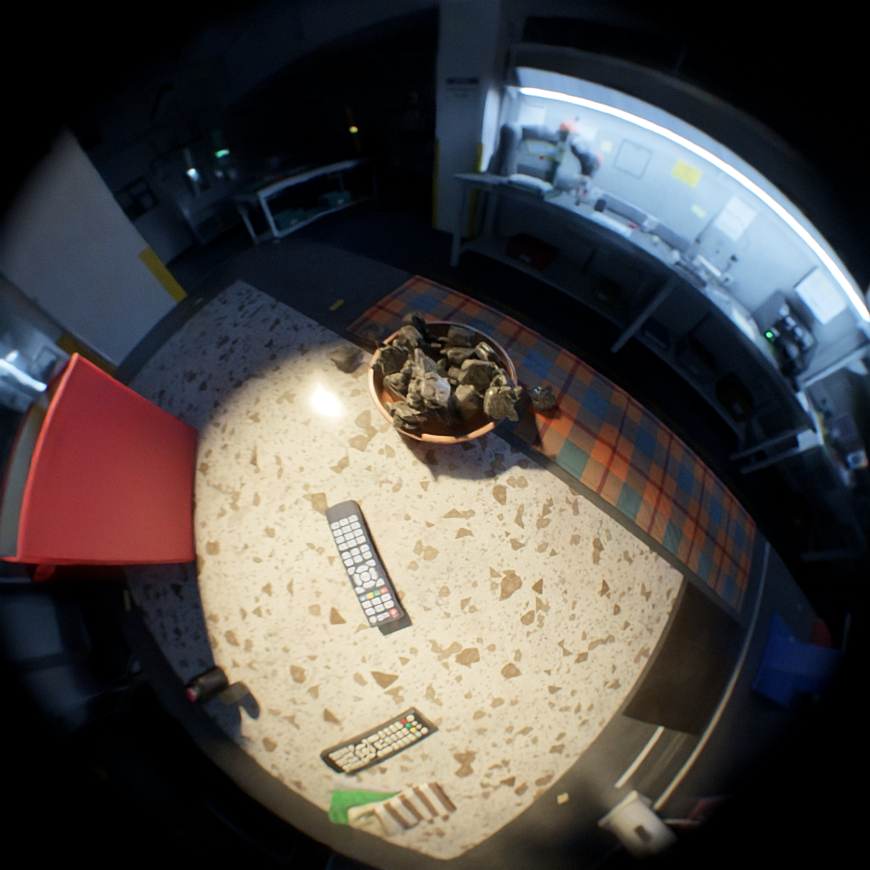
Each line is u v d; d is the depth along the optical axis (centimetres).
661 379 152.6
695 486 34.5
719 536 29.7
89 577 74.8
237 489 34.4
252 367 44.4
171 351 48.4
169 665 19.7
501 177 119.2
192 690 14.9
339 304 51.6
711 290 80.5
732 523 30.4
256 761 14.3
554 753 16.9
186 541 28.2
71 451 11.5
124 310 43.7
